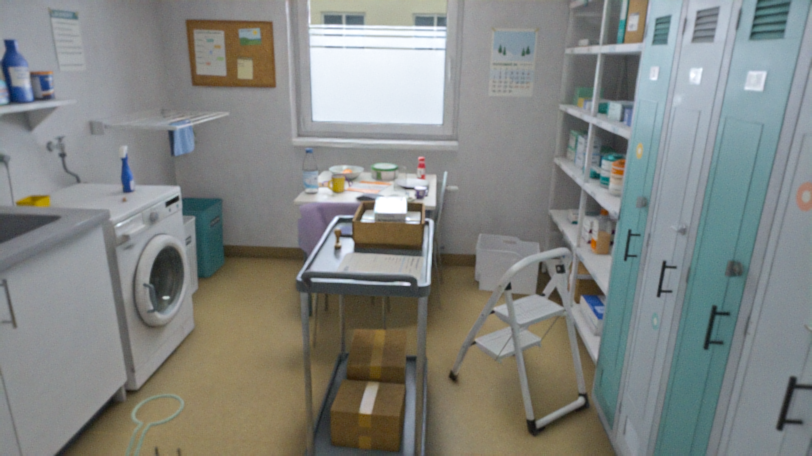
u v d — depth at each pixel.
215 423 2.259
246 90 3.711
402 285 1.669
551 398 2.473
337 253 1.991
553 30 3.478
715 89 1.389
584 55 3.514
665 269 1.647
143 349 2.474
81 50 2.835
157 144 3.649
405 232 2.018
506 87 3.601
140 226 2.356
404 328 3.081
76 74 2.808
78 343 2.033
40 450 1.853
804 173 1.042
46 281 1.852
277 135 3.795
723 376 1.304
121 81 3.209
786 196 1.093
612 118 2.661
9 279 1.689
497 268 3.542
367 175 3.608
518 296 3.526
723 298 1.315
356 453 1.957
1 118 2.335
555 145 3.627
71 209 2.119
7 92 2.202
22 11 2.431
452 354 2.821
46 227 1.899
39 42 2.541
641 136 1.879
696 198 1.469
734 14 1.312
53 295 1.889
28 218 2.045
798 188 1.058
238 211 3.988
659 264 1.692
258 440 2.165
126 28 3.240
